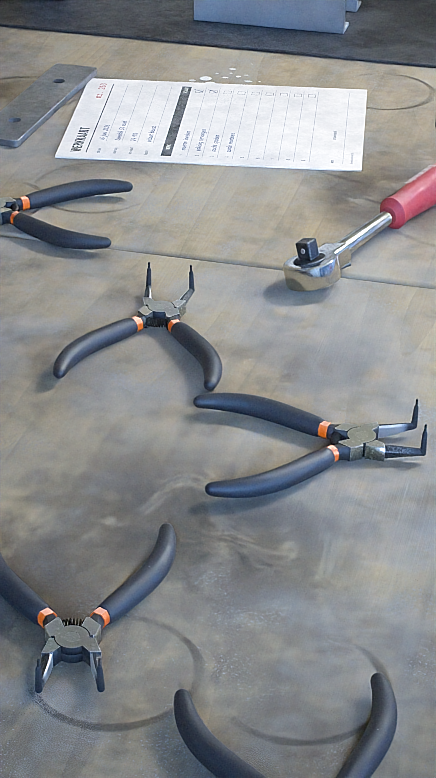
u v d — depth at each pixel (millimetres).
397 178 1187
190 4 1482
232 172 1195
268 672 751
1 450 898
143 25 1437
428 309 1030
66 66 1349
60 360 955
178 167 1202
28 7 1474
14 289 1048
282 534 836
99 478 877
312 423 905
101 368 969
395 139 1245
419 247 1099
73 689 741
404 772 699
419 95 1317
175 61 1375
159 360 977
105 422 922
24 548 826
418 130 1260
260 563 817
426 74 1354
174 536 818
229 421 923
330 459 879
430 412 932
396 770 700
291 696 738
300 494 866
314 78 1346
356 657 760
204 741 697
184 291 1047
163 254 1092
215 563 817
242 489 853
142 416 927
